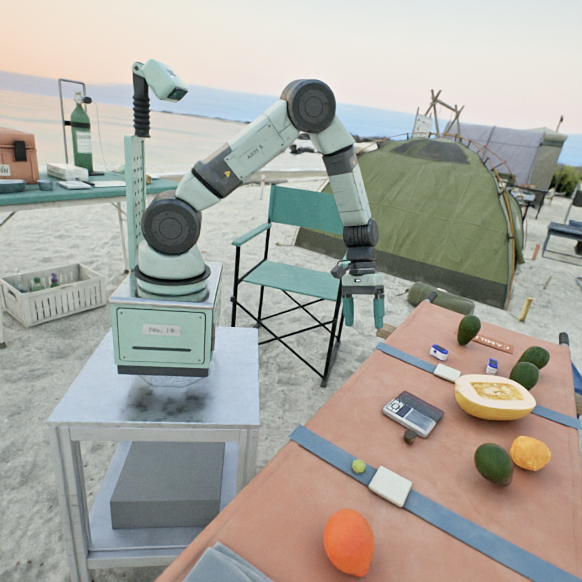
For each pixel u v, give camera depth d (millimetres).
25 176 1871
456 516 713
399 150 3809
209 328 813
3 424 1427
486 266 3188
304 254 3856
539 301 3458
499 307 3168
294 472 757
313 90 730
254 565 589
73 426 766
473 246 3246
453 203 3387
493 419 953
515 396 981
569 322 3083
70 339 1987
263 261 2182
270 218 2148
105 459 1344
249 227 4567
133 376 912
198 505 984
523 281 3966
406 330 1395
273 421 1628
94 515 1006
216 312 882
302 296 2885
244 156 758
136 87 800
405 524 688
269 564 594
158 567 1047
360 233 921
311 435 850
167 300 779
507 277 3115
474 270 3234
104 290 2318
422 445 875
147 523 986
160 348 813
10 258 2848
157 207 741
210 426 808
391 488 740
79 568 933
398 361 1196
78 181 2026
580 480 827
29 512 1139
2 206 1648
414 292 2923
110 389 860
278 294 2863
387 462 816
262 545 618
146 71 757
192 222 767
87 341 1990
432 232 3415
